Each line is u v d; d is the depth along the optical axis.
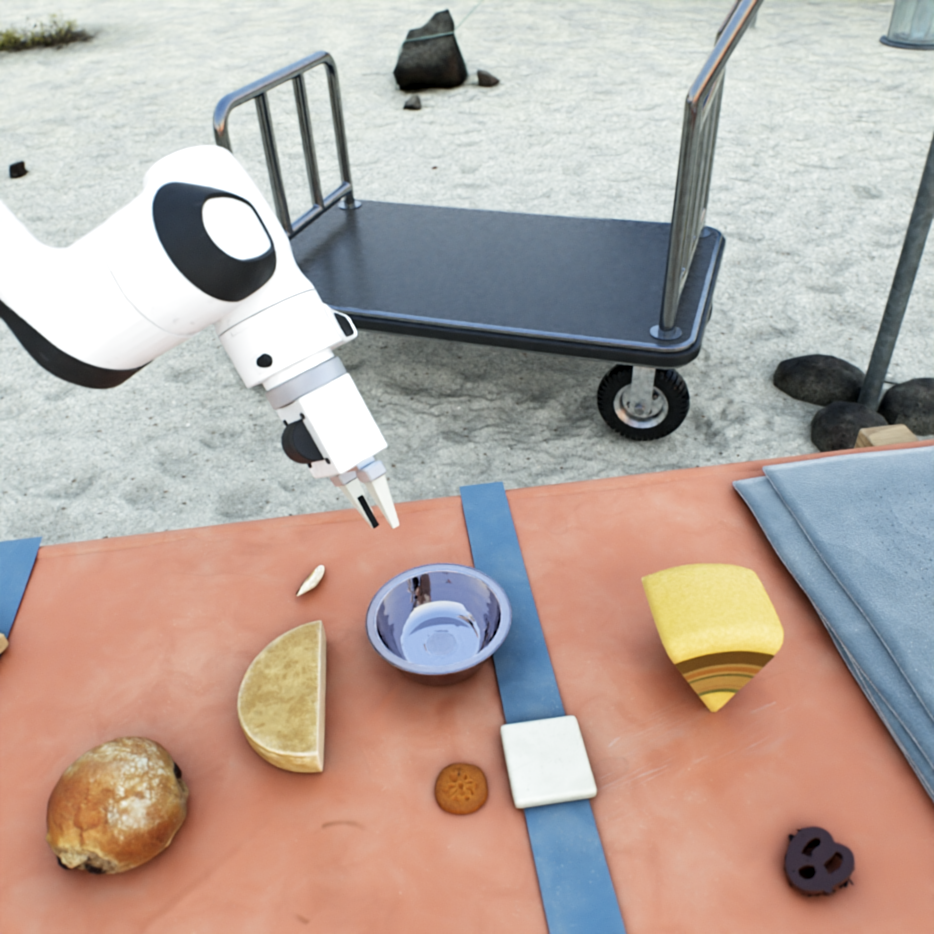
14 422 2.059
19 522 1.752
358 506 0.730
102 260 0.552
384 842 0.614
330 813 0.635
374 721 0.698
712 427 1.914
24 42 6.158
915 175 3.158
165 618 0.800
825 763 0.650
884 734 0.669
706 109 1.515
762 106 3.971
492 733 0.685
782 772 0.645
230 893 0.590
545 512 0.891
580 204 3.065
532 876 0.589
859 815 0.613
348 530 0.883
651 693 0.708
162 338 0.584
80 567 0.857
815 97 4.067
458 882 0.588
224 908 0.581
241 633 0.780
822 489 0.874
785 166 3.287
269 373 0.647
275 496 1.783
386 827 0.623
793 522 0.843
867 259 2.584
